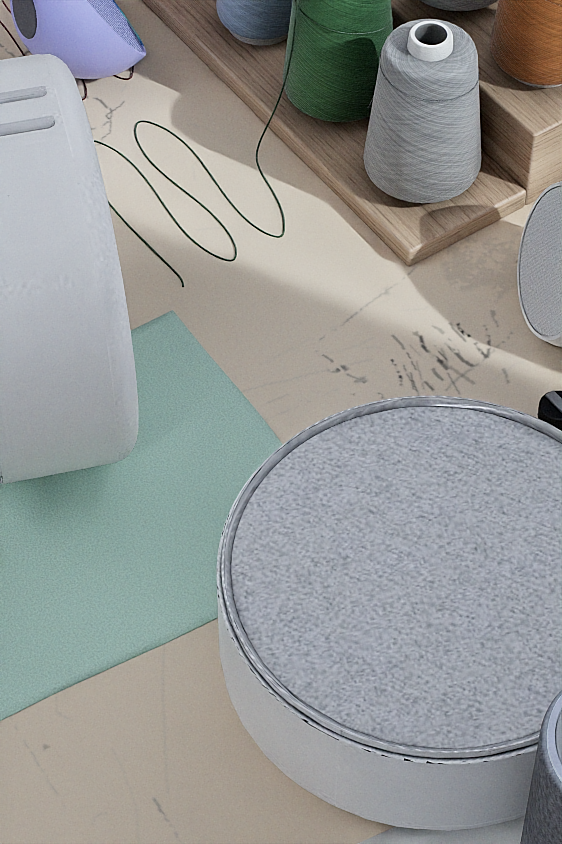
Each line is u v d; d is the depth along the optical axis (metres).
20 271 1.054
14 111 1.080
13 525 1.193
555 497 1.109
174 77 1.421
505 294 1.301
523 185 1.337
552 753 0.932
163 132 1.389
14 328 1.058
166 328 1.284
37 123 1.071
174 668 1.136
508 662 1.046
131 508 1.201
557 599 1.069
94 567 1.176
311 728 1.030
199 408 1.245
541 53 1.296
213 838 1.074
